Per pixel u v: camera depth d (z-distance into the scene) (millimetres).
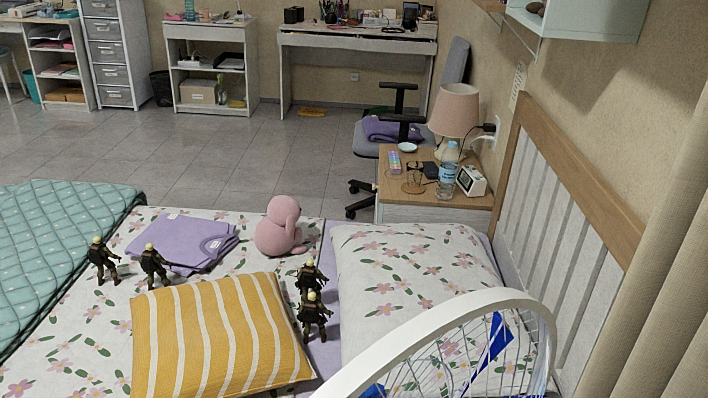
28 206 1579
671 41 781
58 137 3548
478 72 2197
